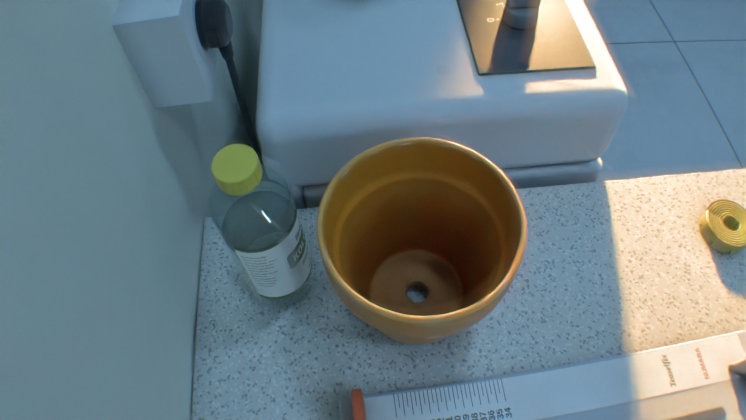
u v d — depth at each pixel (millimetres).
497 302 348
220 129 625
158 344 383
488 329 453
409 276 468
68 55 286
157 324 386
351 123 456
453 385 420
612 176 1478
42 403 233
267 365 445
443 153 402
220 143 620
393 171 418
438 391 418
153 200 402
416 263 476
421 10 518
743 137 1532
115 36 350
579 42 483
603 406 403
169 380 396
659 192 515
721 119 1572
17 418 212
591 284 468
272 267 405
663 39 1767
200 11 384
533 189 523
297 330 460
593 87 458
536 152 503
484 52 480
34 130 249
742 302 449
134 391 333
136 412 332
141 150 386
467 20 504
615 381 412
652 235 490
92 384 282
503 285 334
